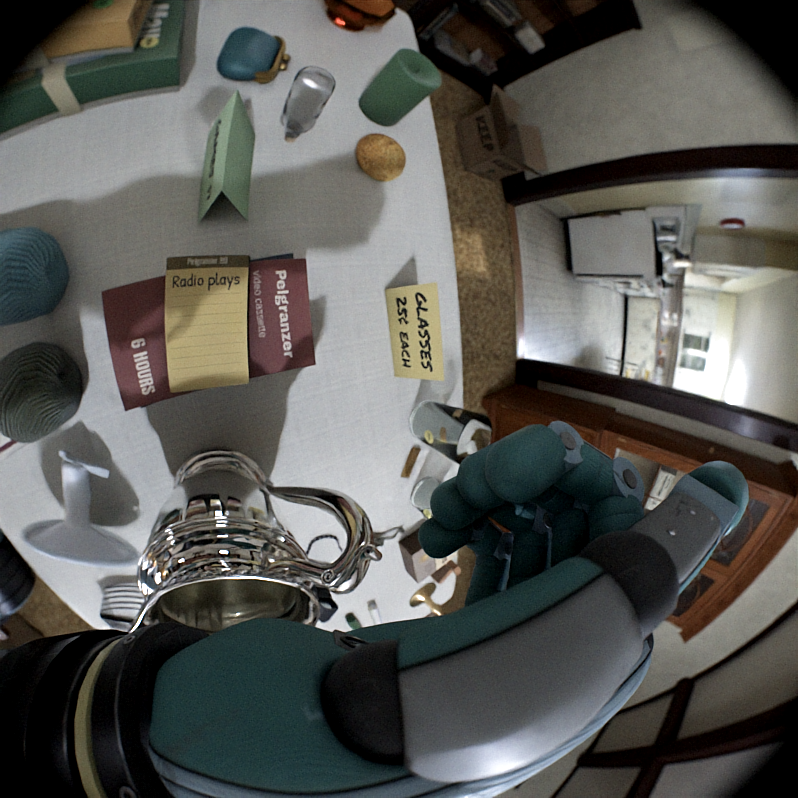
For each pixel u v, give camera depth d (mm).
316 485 338
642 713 835
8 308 57
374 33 152
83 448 157
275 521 176
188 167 146
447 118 972
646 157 560
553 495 74
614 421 1155
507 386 1832
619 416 1196
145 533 212
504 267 1528
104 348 157
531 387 1760
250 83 131
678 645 813
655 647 983
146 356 154
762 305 1207
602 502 56
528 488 55
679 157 429
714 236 1083
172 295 144
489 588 84
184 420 226
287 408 292
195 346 166
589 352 2935
